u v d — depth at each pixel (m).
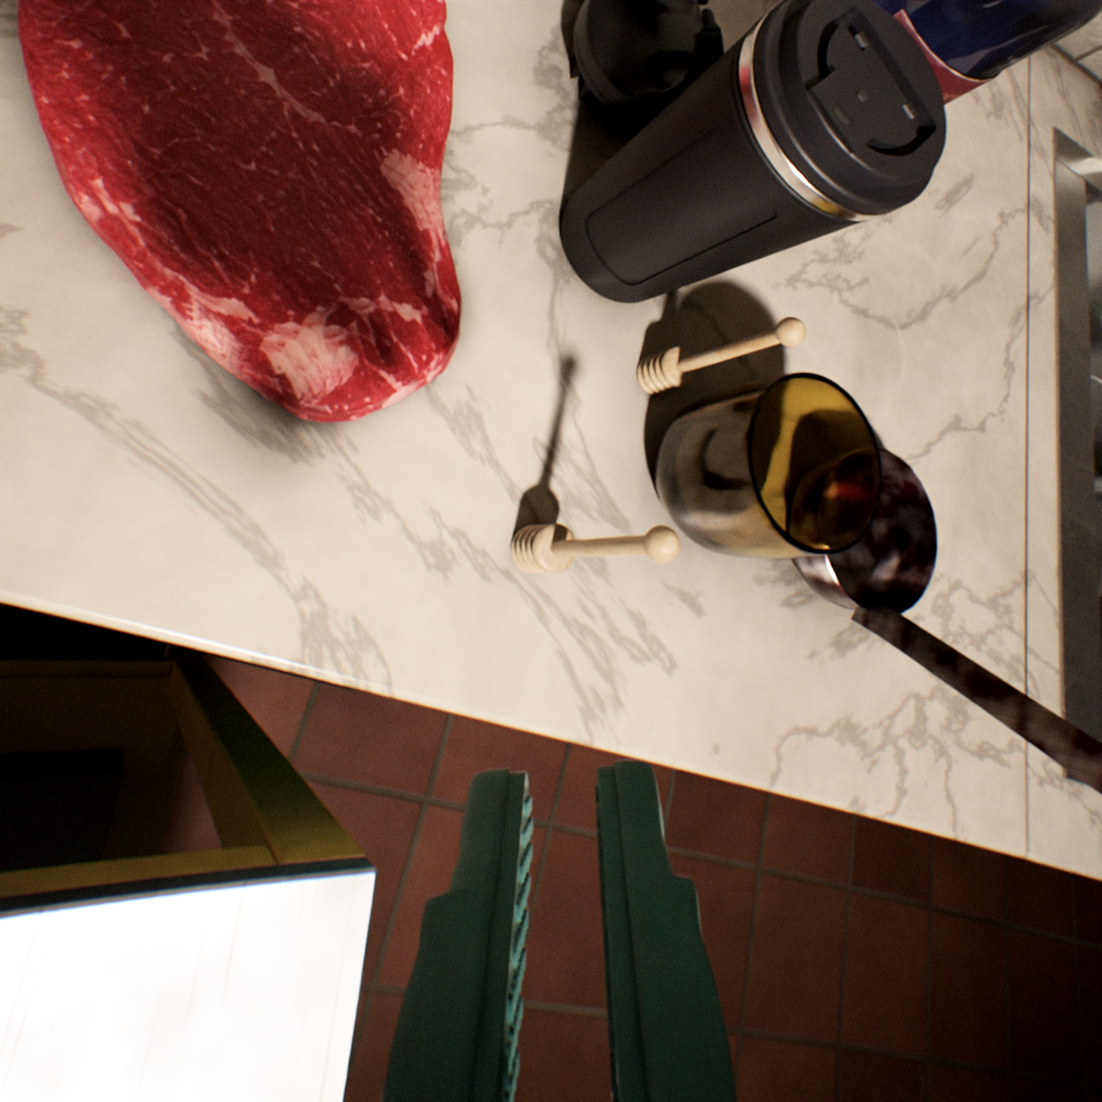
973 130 0.634
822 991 1.324
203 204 0.318
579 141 0.440
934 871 1.498
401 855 1.086
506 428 0.372
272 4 0.355
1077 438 0.581
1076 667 0.511
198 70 0.330
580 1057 1.125
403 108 0.373
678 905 0.123
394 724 1.127
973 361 0.552
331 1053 0.278
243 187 0.327
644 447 0.405
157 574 0.290
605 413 0.399
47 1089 0.245
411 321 0.345
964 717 0.456
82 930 0.257
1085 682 0.511
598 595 0.370
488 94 0.419
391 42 0.380
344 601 0.317
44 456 0.283
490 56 0.427
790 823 1.382
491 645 0.340
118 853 0.780
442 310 0.354
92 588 0.279
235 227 0.321
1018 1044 1.480
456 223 0.389
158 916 0.266
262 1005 0.273
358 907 0.293
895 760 0.425
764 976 1.284
